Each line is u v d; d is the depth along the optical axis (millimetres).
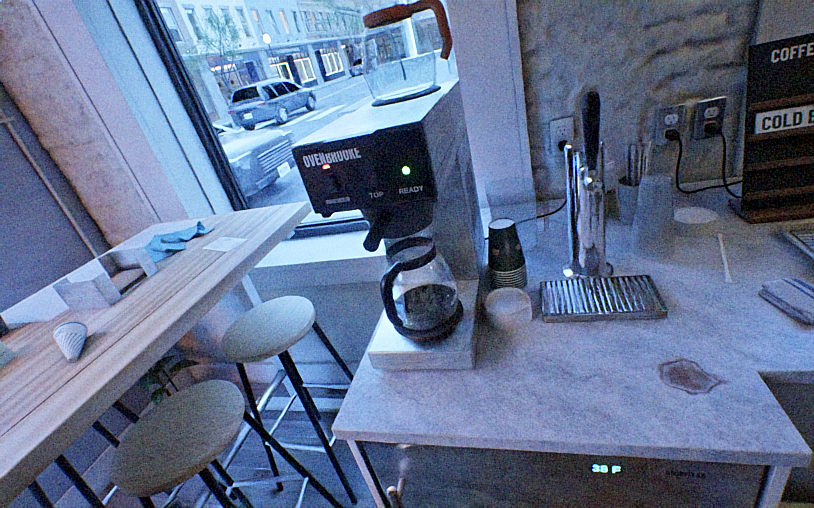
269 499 1613
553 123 1229
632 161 1005
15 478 611
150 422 1079
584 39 1116
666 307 752
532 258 1049
